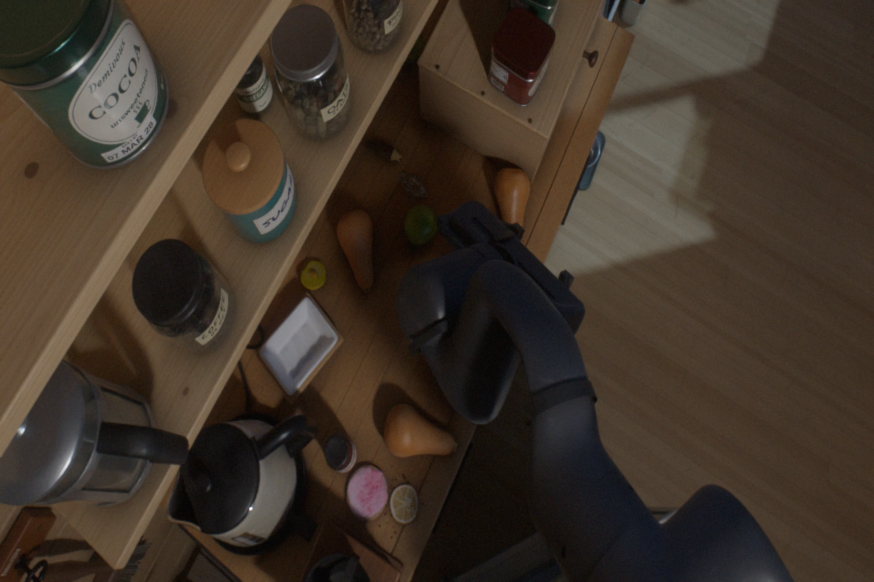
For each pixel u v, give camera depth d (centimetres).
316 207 79.2
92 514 65.6
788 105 230.7
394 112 132.9
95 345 72.8
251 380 112.5
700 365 195.8
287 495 98.4
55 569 84.4
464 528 179.7
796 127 227.1
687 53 240.2
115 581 102.3
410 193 125.6
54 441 50.3
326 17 73.2
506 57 104.3
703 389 193.0
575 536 51.0
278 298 118.2
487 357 64.2
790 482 181.4
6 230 44.2
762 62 238.0
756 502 179.7
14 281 42.7
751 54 239.5
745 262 208.3
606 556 48.8
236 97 81.9
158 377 71.3
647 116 230.2
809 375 193.3
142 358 72.2
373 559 92.2
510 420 191.2
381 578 91.2
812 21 244.8
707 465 184.3
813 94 232.2
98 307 74.5
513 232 88.2
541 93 112.7
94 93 39.7
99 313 74.2
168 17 51.1
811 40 241.4
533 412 56.4
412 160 128.6
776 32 243.1
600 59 136.9
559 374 57.7
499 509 181.5
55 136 47.1
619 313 203.0
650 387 193.7
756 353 196.6
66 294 42.4
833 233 211.1
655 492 182.0
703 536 47.7
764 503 179.5
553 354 58.6
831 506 178.1
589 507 51.5
